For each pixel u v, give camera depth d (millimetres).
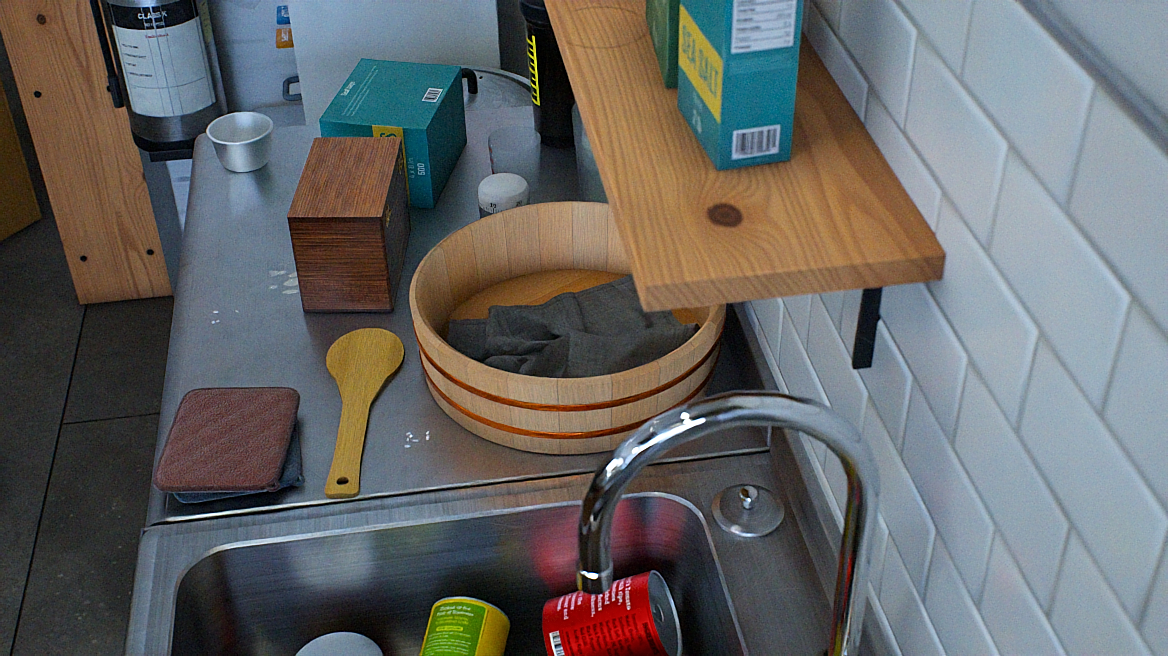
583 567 973
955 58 871
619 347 1476
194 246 1715
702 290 902
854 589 1025
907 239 930
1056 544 804
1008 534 868
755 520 1316
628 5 1228
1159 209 655
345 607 1375
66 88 2861
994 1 806
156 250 3114
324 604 1368
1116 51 689
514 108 1985
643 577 1349
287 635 1383
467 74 2207
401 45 2423
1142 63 666
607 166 1011
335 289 1582
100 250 3092
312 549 1329
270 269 1674
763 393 916
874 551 1138
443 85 1796
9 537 2590
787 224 946
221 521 1333
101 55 2832
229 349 1551
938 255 916
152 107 2535
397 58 2436
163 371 2971
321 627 1384
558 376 1443
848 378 1157
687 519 1356
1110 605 745
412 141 1721
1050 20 738
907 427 1028
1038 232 781
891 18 973
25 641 2394
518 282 1617
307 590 1355
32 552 2560
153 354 3018
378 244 1544
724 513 1324
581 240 1618
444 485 1374
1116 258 699
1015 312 822
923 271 922
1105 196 703
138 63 2485
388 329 1576
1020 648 868
